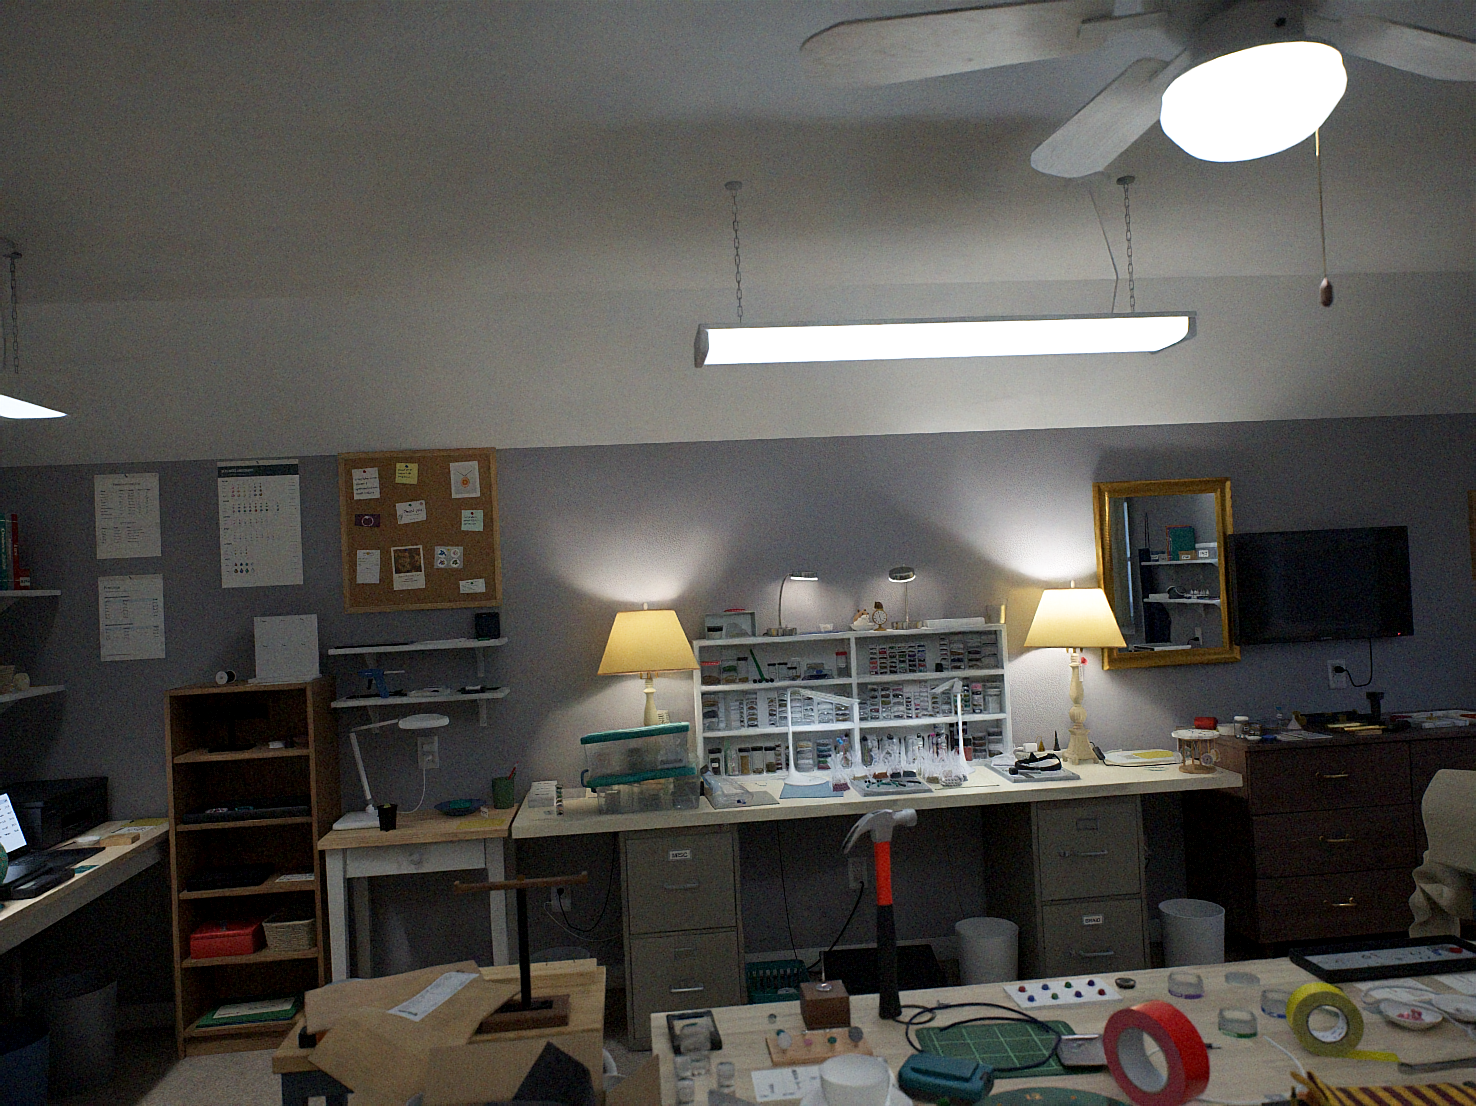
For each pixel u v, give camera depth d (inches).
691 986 133.02
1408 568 163.64
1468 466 167.87
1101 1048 60.76
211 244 112.54
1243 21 50.37
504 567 153.24
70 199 98.24
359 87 79.28
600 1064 61.21
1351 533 162.85
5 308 131.11
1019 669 160.19
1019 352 106.21
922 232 120.31
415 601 151.52
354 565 150.82
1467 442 167.95
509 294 136.80
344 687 150.74
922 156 97.99
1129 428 162.68
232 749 140.81
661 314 141.08
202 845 145.34
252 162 91.94
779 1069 61.25
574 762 153.58
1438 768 146.12
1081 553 161.52
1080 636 147.38
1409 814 145.57
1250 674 163.66
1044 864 137.69
